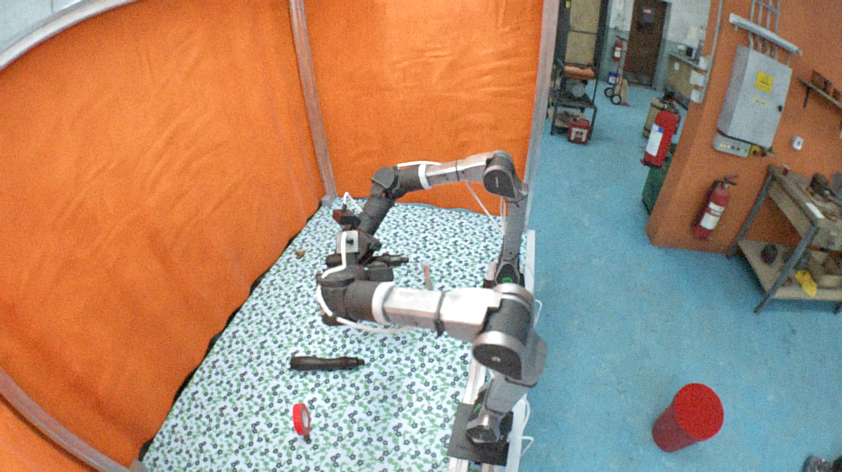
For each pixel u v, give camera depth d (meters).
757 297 1.785
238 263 0.986
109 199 0.526
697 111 1.673
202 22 0.647
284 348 0.873
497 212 1.324
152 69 0.559
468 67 1.012
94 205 0.485
